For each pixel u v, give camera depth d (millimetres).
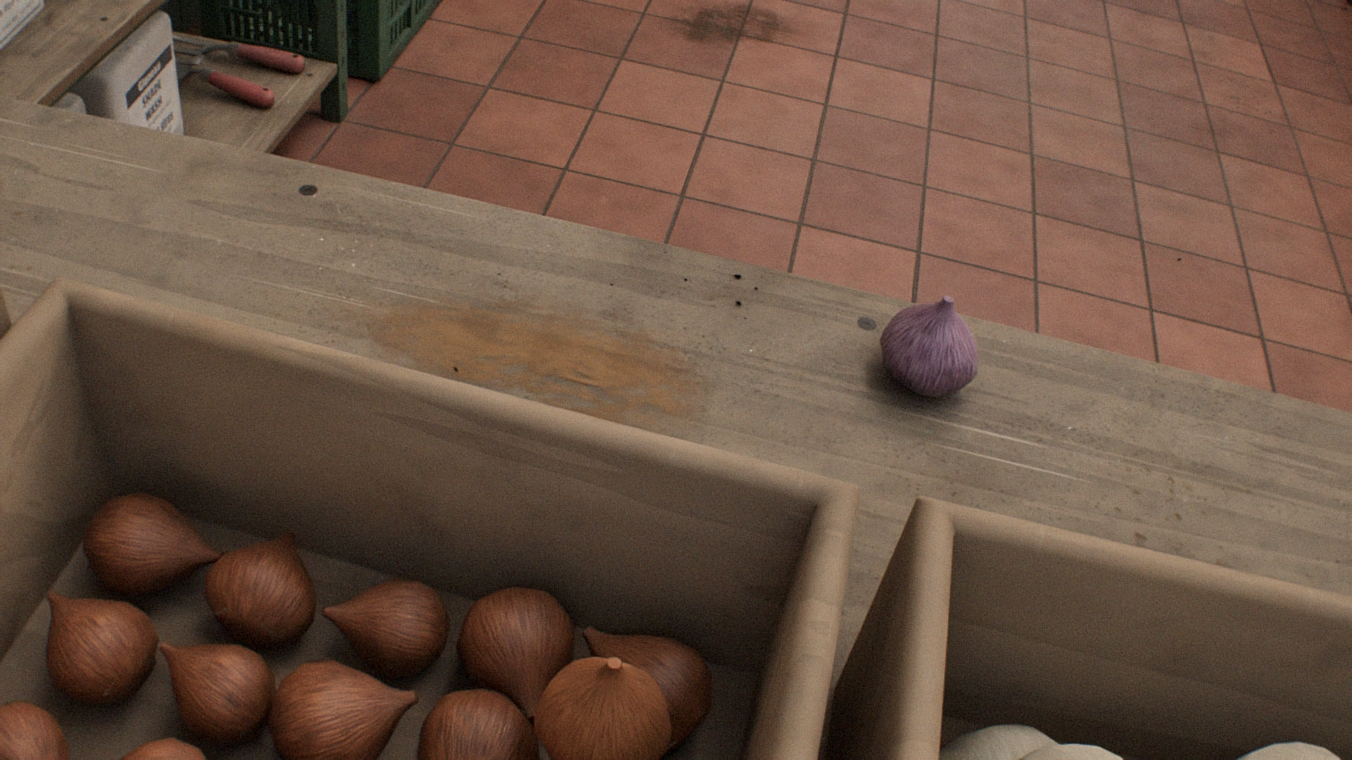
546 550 417
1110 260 2127
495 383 542
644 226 2022
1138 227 2215
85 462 428
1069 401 581
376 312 565
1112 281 2083
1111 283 2079
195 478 438
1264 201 2349
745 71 2424
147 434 427
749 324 591
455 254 601
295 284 571
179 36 2048
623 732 341
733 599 412
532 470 392
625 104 2281
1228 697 397
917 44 2605
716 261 622
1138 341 1975
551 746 348
